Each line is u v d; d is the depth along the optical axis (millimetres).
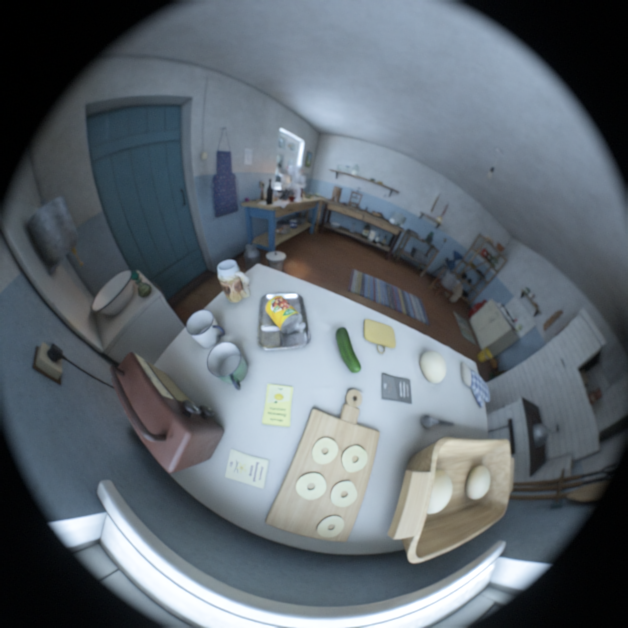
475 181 979
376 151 1857
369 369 417
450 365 482
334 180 2625
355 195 2727
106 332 246
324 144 2052
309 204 2306
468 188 1359
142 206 522
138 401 114
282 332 404
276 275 620
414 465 206
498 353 1570
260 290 542
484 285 2351
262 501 158
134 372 136
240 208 1528
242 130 787
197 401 259
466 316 2443
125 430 119
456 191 1658
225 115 507
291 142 1605
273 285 574
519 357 1053
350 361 383
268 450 238
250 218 1665
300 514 145
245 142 939
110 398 135
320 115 1112
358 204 2638
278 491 182
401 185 2177
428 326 1820
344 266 2340
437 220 2225
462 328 2049
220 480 164
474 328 2138
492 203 1095
